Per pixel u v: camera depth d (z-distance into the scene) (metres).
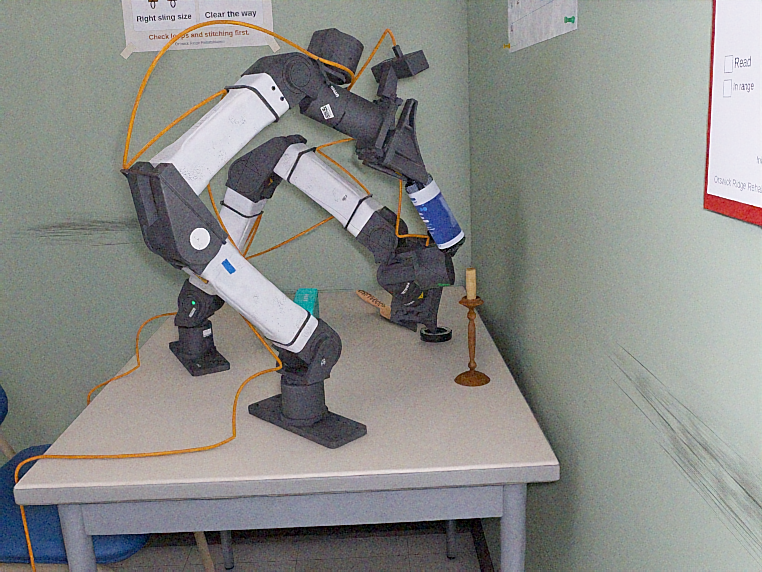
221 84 1.806
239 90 0.926
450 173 1.871
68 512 0.974
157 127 1.826
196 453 1.004
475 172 1.774
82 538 0.990
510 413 1.092
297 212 1.884
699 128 0.565
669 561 0.661
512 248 1.353
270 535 2.093
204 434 1.063
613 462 0.815
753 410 0.501
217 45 1.783
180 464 0.974
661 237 0.652
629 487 0.765
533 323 1.202
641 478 0.728
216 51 1.787
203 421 1.109
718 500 0.559
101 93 1.803
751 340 0.500
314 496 0.986
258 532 2.090
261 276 0.974
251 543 2.087
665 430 0.661
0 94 1.796
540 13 1.046
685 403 0.615
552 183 1.034
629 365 0.751
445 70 1.812
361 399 1.169
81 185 1.854
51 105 1.806
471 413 1.098
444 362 1.319
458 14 1.782
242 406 1.160
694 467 0.601
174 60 1.790
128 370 1.345
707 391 0.572
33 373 1.967
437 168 1.867
